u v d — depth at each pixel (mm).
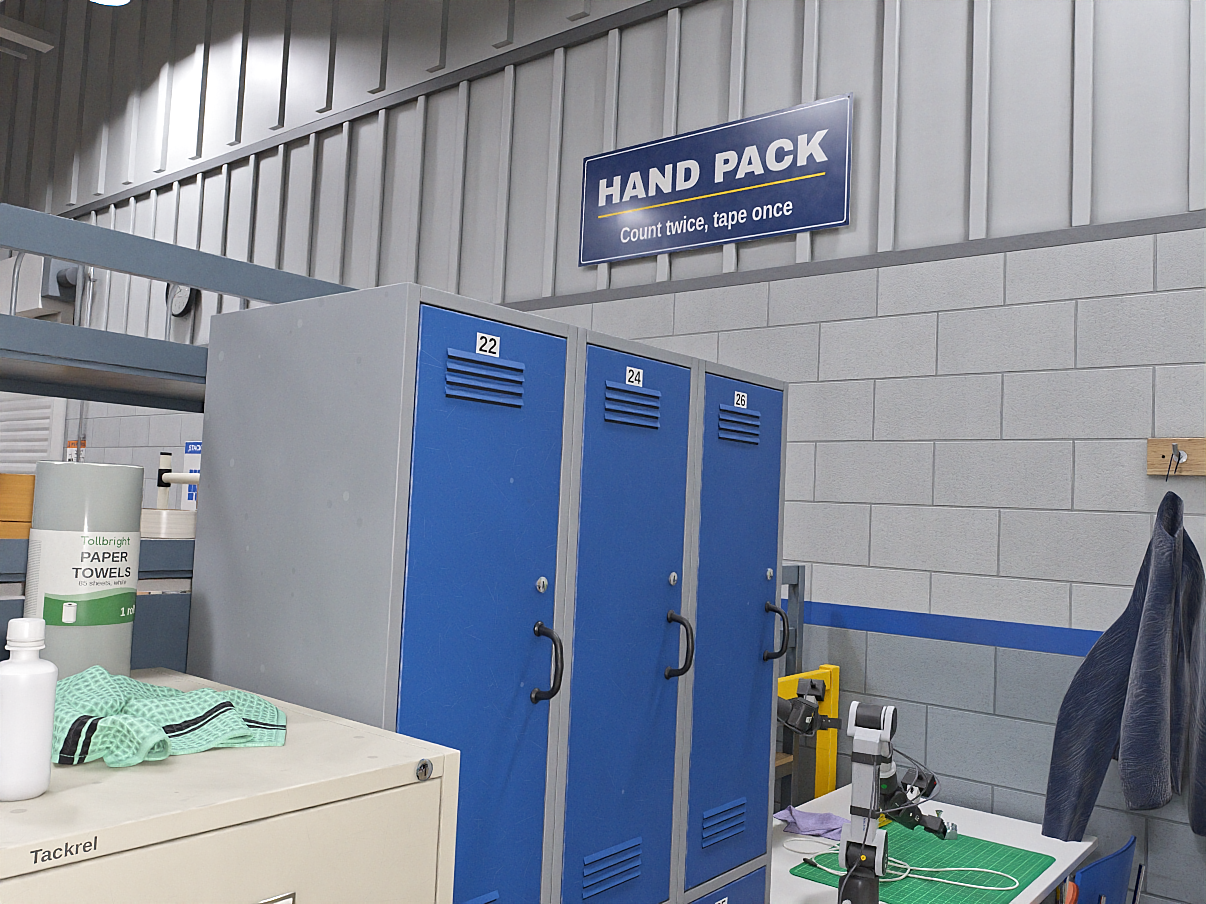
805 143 3448
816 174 3412
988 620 2937
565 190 4194
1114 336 2776
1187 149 2720
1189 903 2561
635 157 3928
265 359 1352
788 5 3565
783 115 3512
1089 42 2878
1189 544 2556
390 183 4956
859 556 3210
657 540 1557
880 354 3215
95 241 1472
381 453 1178
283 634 1278
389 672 1148
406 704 1167
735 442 1738
